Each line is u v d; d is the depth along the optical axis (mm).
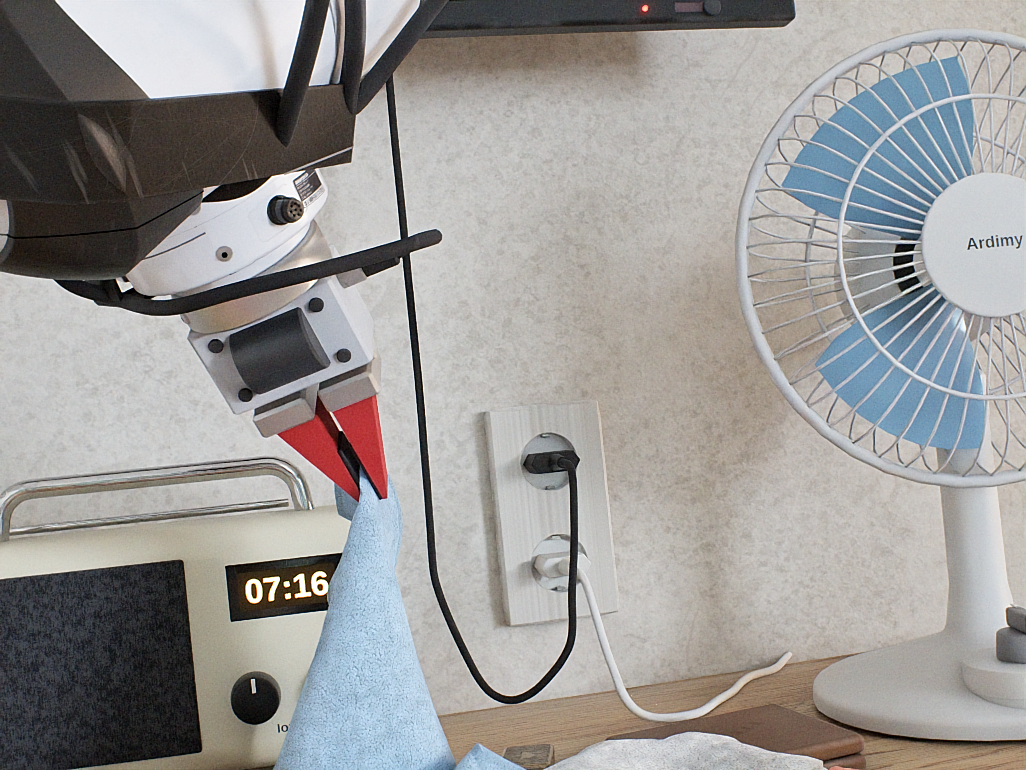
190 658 650
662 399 851
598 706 782
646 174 858
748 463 861
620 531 841
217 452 791
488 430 814
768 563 860
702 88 869
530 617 811
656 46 864
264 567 661
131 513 779
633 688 824
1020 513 900
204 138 310
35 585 636
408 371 818
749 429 862
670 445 851
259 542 663
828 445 873
